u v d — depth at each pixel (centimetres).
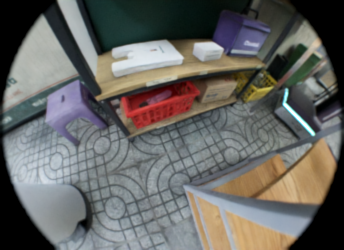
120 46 42.9
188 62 39.5
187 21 43.4
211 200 21.4
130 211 48.2
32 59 35.5
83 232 34.5
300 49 80.7
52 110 43.2
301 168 18.1
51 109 43.4
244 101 91.2
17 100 44.2
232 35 37.5
